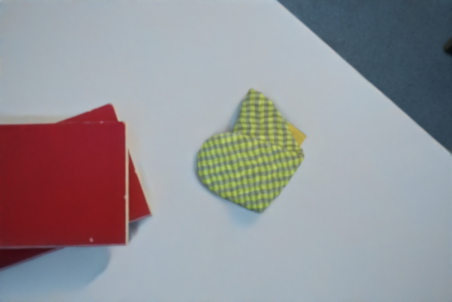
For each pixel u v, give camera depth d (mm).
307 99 797
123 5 813
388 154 787
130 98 797
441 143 1686
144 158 787
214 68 802
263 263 770
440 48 1720
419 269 769
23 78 801
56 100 797
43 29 809
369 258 771
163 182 783
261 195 764
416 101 1701
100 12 812
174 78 800
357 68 1713
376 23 1729
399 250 772
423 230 775
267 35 807
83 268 770
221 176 776
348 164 786
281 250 772
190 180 783
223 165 774
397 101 1701
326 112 794
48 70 802
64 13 812
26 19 811
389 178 783
